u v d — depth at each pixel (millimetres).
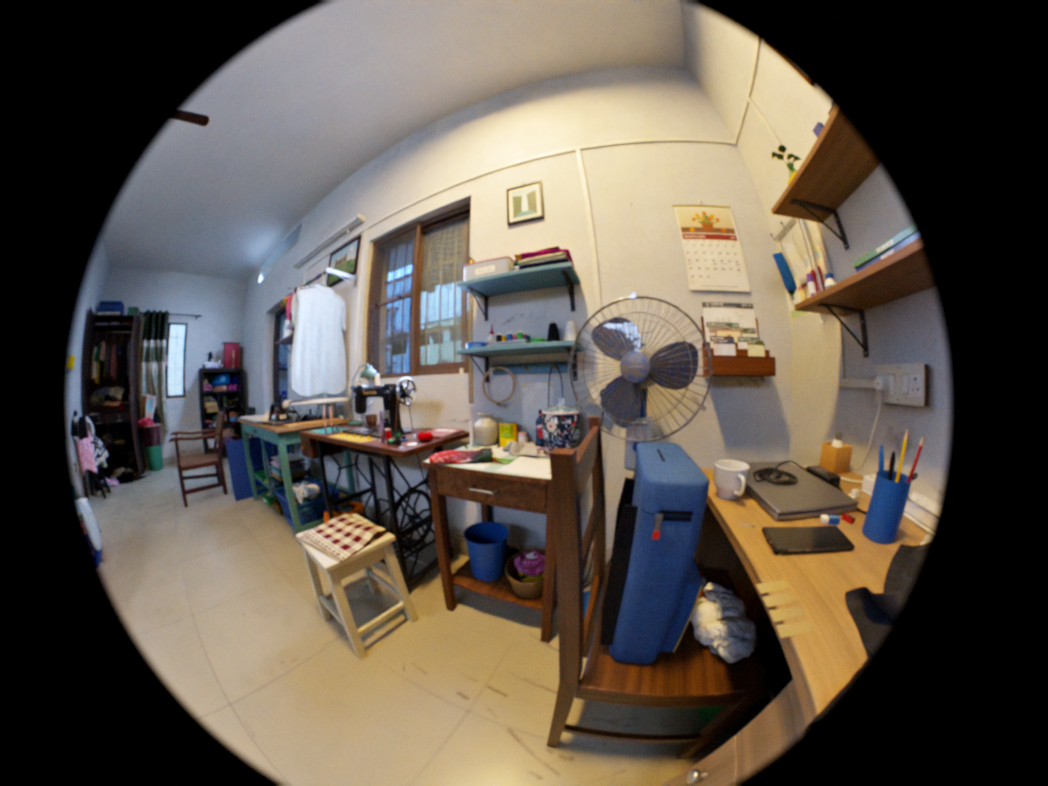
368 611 896
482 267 1110
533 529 1245
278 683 387
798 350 671
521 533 1274
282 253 2674
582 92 906
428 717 449
